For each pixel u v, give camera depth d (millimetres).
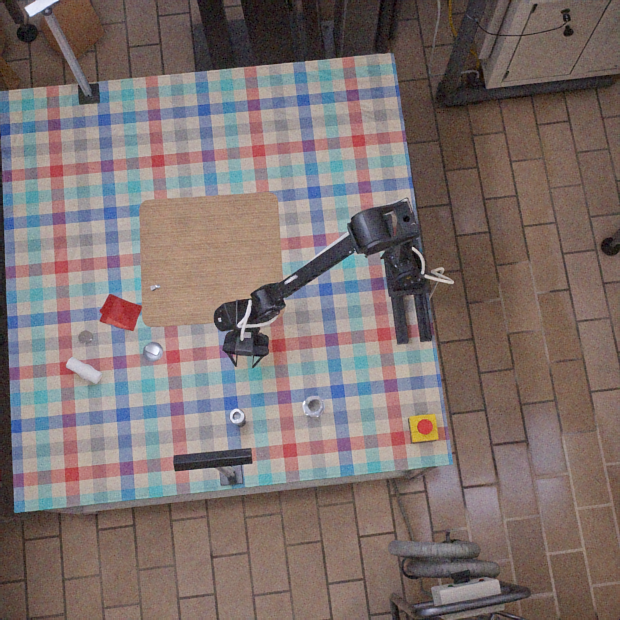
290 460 2512
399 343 2574
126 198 2683
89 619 3134
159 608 3143
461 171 3513
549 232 3459
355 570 3175
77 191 2688
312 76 2775
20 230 2659
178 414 2540
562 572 3176
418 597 3155
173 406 2545
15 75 3545
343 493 3234
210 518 3213
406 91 3588
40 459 2510
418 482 3244
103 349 2581
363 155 2717
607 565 3182
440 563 2496
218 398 2550
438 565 2492
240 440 2524
